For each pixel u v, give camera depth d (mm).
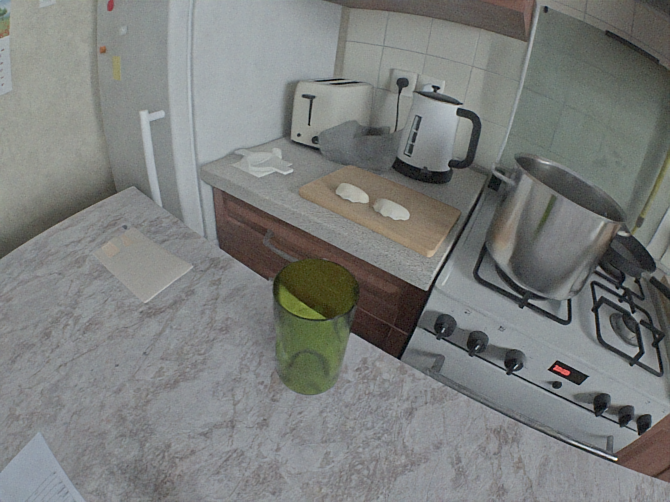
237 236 812
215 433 270
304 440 281
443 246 554
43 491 143
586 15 481
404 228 554
